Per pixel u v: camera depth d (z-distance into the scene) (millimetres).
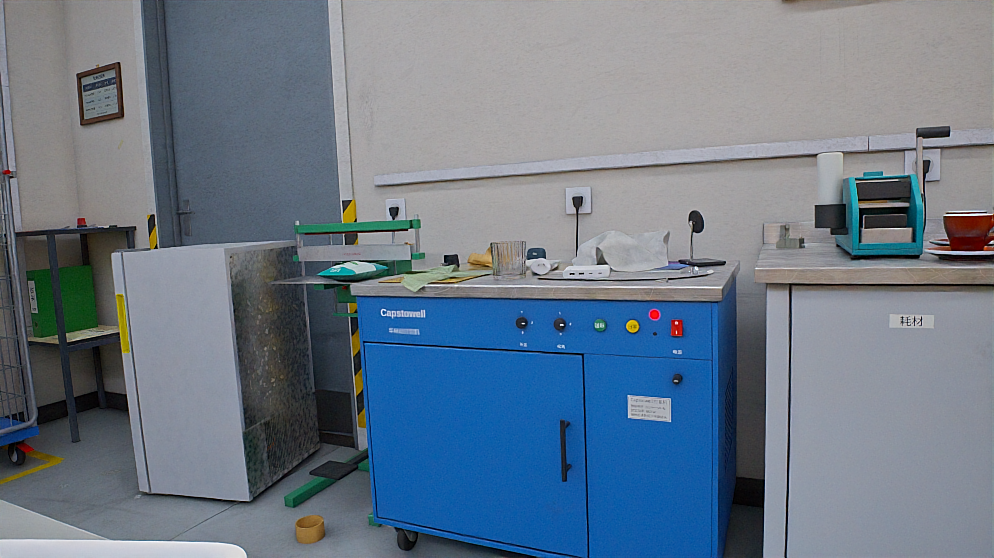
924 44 1524
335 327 2564
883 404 1075
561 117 1960
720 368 1254
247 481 1981
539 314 1363
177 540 1773
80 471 2310
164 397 2016
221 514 1934
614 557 1349
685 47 1778
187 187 2857
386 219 2286
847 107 1618
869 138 1587
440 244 2199
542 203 2020
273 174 2619
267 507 1976
